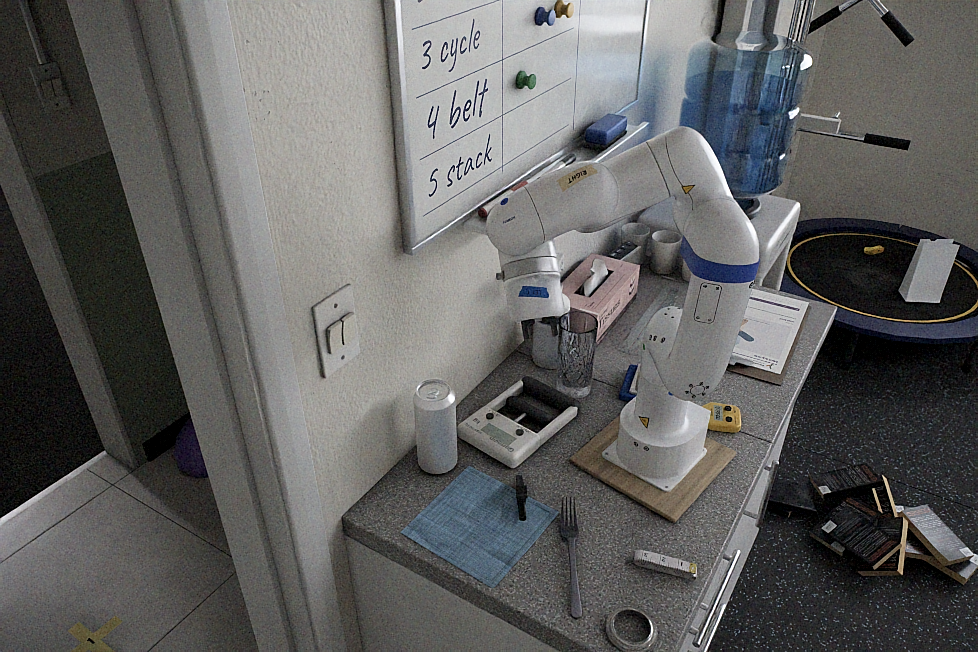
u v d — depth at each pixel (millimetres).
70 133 2009
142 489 2450
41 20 1869
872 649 1982
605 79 1496
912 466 2536
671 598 1050
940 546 2154
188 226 823
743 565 2006
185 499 2414
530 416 1338
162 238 869
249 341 888
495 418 1316
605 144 1439
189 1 684
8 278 3563
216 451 1062
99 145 2086
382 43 934
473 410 1381
